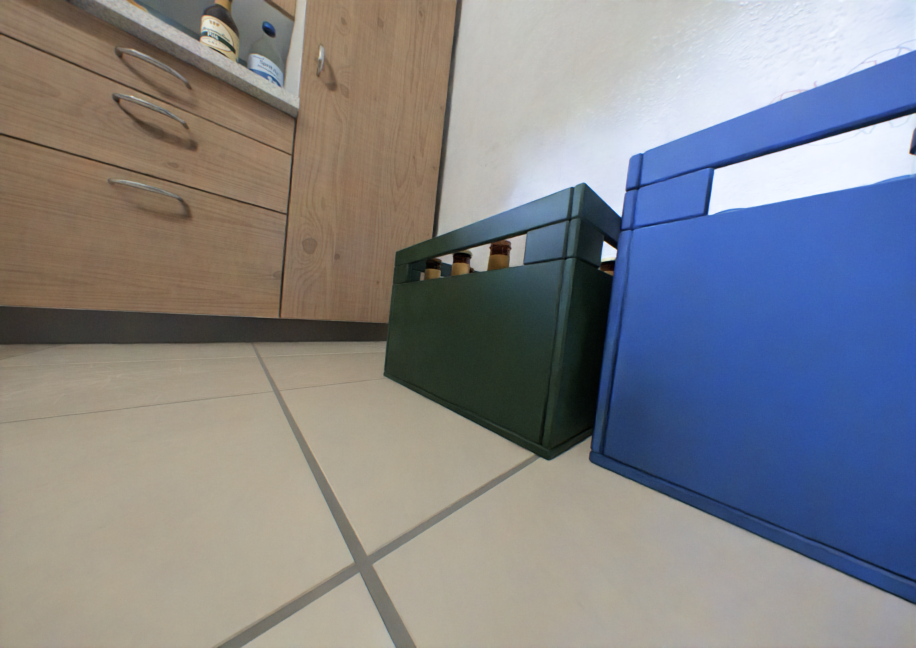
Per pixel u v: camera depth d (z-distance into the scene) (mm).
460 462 187
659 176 176
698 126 494
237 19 877
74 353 452
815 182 390
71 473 149
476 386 261
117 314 571
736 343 144
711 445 150
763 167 430
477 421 256
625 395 183
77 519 118
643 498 160
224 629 82
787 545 128
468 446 212
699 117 494
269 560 105
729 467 144
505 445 218
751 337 140
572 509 146
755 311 140
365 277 895
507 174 845
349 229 842
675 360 164
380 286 936
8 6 432
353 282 869
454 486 160
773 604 101
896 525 108
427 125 999
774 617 96
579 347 210
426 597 95
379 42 845
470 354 270
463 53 1057
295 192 732
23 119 451
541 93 764
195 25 904
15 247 458
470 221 967
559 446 206
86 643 76
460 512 138
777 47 426
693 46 507
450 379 294
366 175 861
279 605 89
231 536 115
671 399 164
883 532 110
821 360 123
